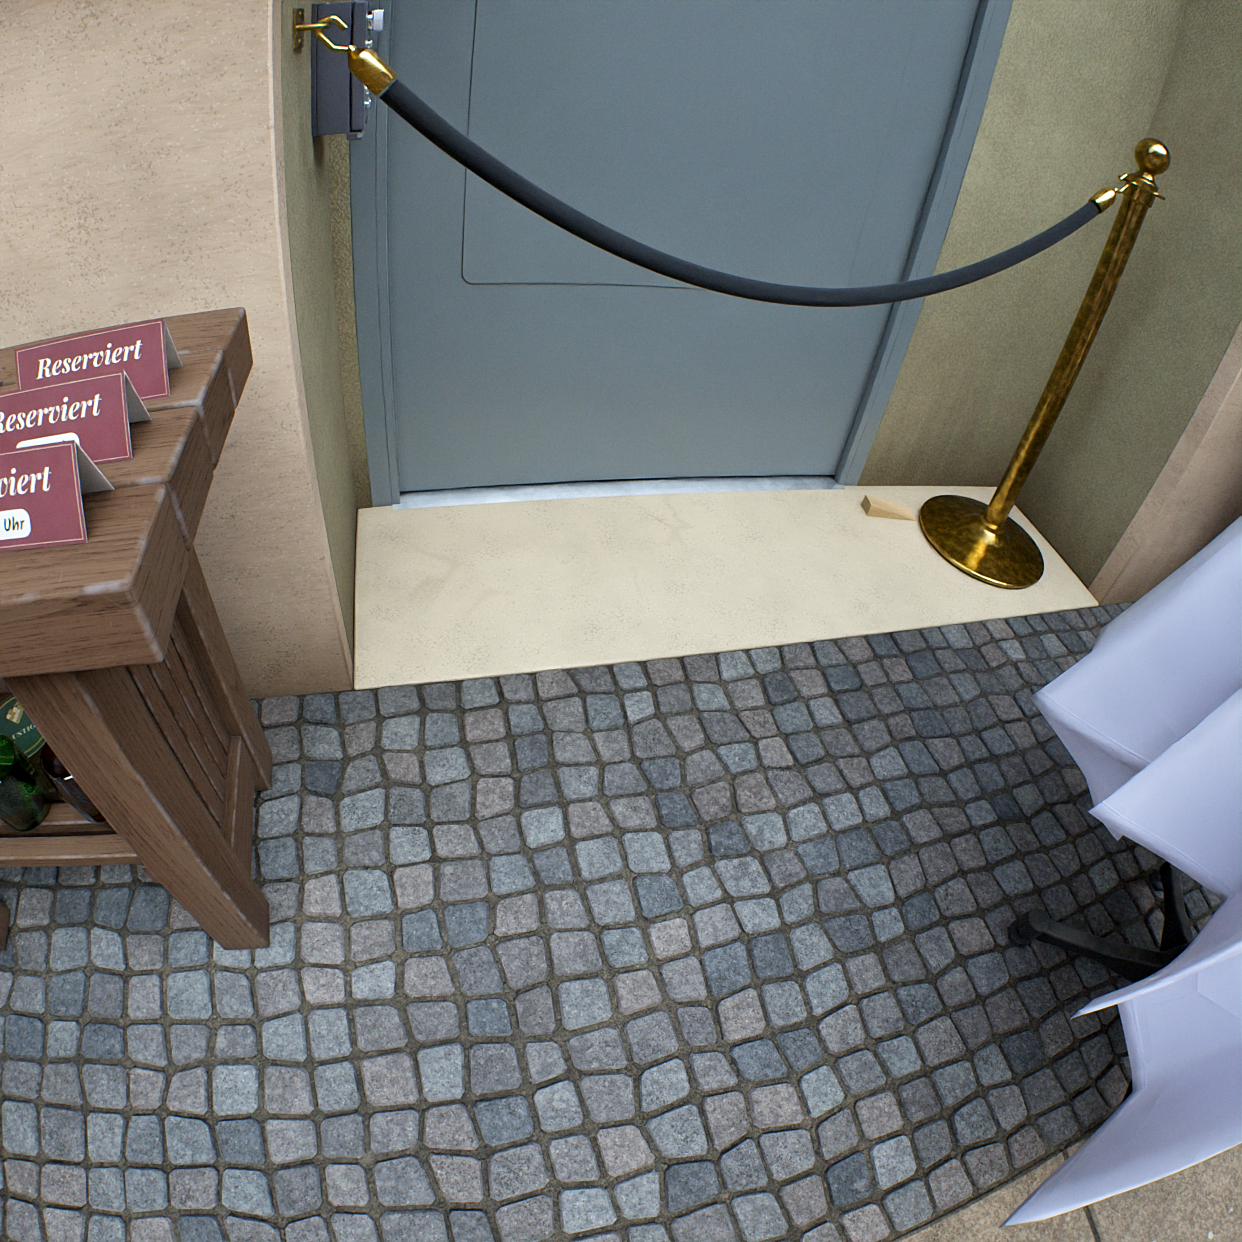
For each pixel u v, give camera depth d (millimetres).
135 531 321
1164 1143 375
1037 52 873
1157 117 963
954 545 1417
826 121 969
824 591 1289
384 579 1169
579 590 1208
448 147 644
